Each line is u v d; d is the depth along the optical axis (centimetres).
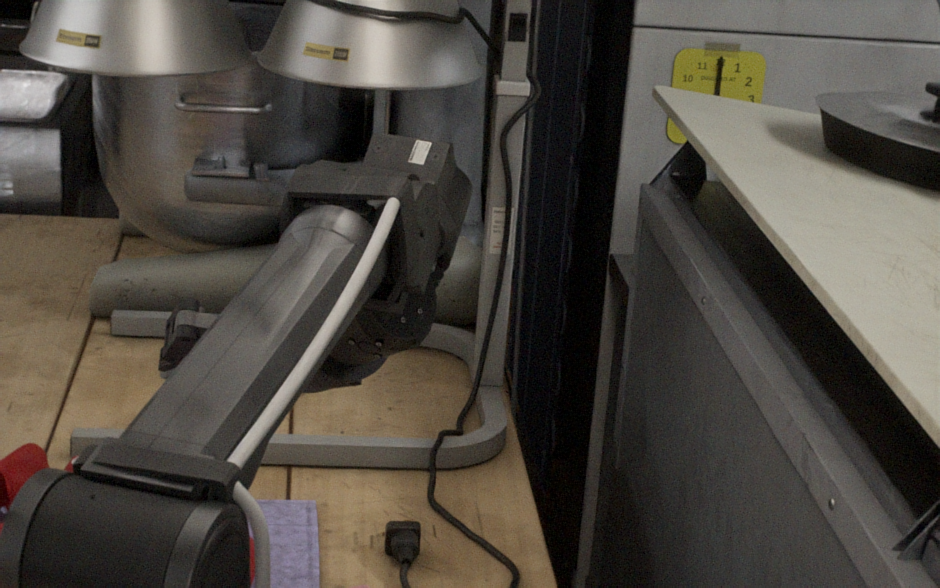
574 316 275.7
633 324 200.4
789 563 134.6
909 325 135.5
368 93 210.3
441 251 93.4
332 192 85.6
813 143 198.3
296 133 196.9
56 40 158.6
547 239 284.6
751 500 146.4
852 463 126.8
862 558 116.9
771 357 146.8
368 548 149.8
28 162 236.6
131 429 70.1
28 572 65.5
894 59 241.6
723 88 240.7
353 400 180.9
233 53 163.7
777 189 171.8
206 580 64.8
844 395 134.9
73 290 207.0
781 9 237.9
